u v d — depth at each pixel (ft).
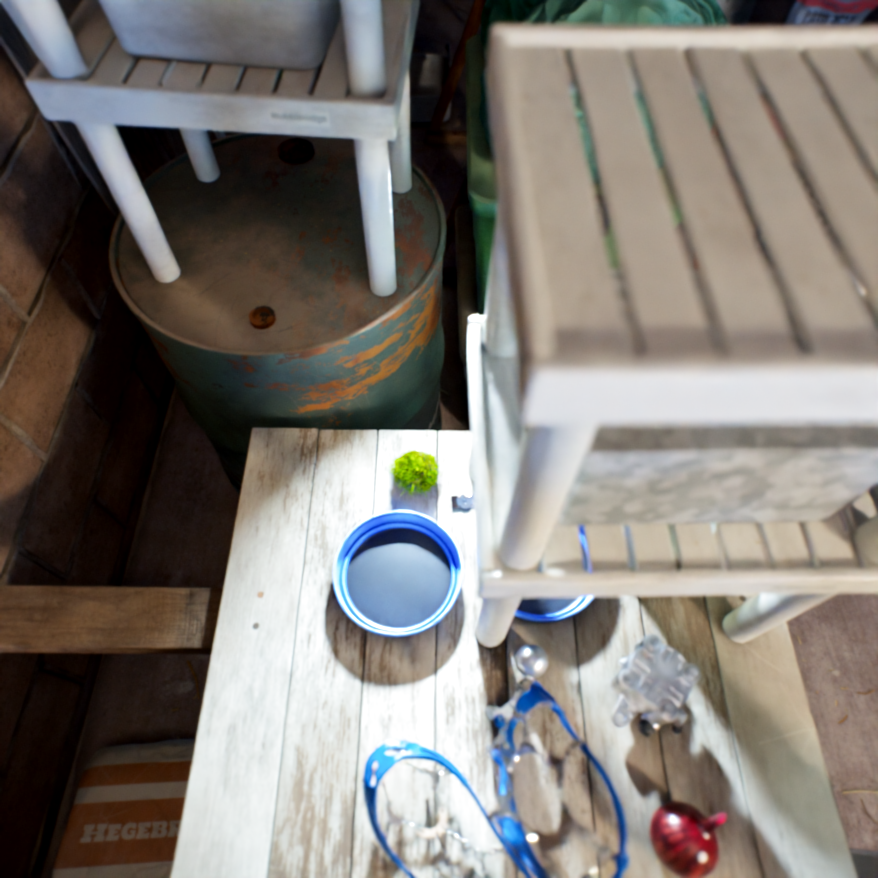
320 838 2.389
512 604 2.201
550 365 0.952
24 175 4.141
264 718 2.598
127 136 5.044
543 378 0.953
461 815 2.437
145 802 3.973
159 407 6.227
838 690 5.170
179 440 6.266
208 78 2.358
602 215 3.687
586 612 2.852
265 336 3.037
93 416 5.030
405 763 2.406
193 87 2.329
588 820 2.435
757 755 2.560
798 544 1.939
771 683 2.705
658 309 1.054
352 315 3.114
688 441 1.559
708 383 0.971
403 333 3.326
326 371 3.174
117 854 3.832
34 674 4.289
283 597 2.859
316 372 3.155
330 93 2.322
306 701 2.638
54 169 4.464
